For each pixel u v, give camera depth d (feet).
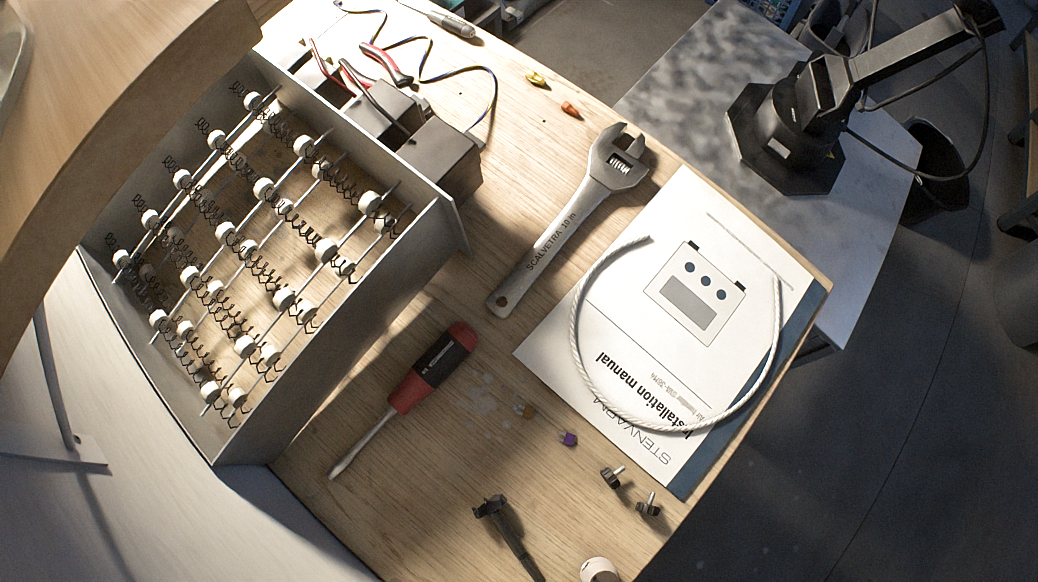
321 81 1.515
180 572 0.723
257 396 1.630
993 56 5.970
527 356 1.661
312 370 1.392
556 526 1.515
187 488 1.014
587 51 5.472
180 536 0.825
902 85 5.512
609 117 1.926
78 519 0.574
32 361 0.754
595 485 1.551
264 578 0.961
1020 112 5.592
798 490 4.113
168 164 1.648
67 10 0.312
